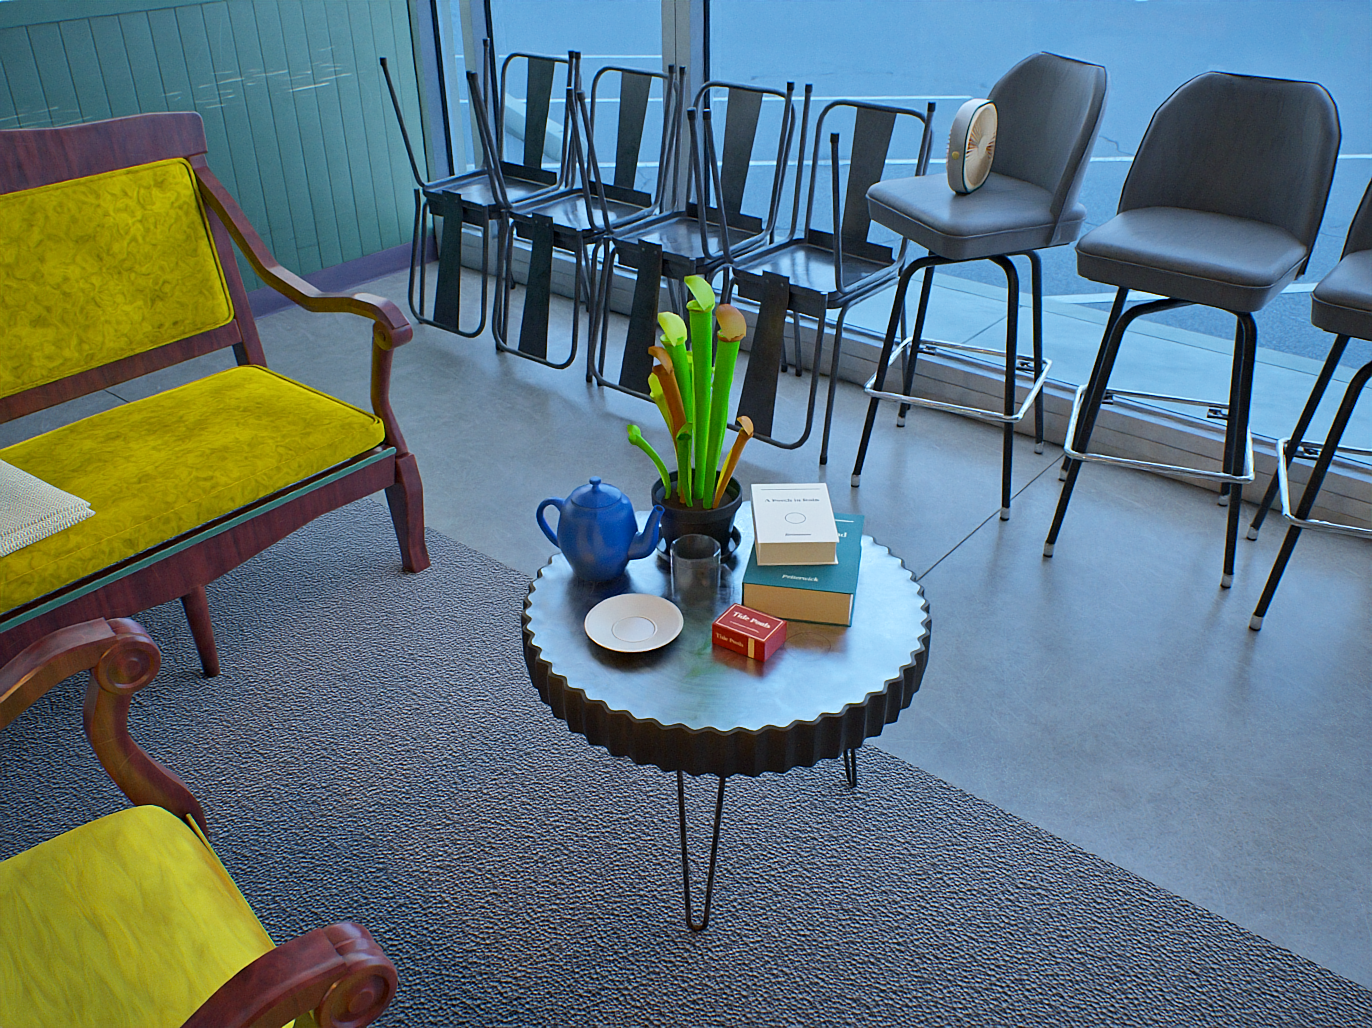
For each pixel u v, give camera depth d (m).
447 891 1.977
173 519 2.266
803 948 1.872
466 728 2.330
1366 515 2.915
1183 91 2.666
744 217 3.610
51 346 2.531
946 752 2.277
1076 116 2.771
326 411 2.610
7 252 2.431
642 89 3.791
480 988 1.813
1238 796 2.169
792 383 3.757
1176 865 2.029
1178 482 3.184
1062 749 2.282
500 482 3.214
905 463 3.290
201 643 2.425
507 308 3.935
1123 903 1.944
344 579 2.789
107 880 1.440
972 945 1.874
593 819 2.116
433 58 4.468
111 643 1.503
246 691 2.434
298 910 1.945
